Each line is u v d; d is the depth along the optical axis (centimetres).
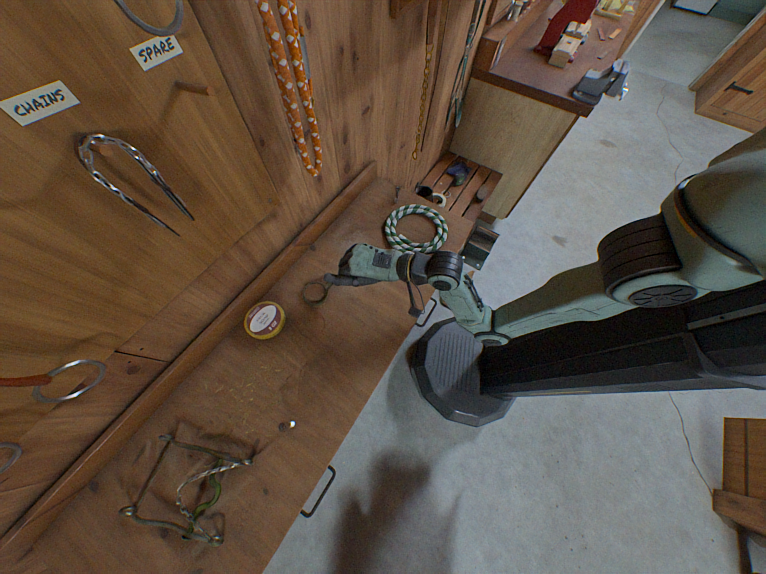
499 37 113.8
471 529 115.7
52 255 29.3
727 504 117.4
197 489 49.8
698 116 275.5
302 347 62.9
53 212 27.6
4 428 33.6
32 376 30.3
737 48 261.0
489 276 175.5
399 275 52.8
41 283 29.7
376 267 52.8
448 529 115.5
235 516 48.2
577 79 122.3
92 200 29.9
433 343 127.2
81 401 42.8
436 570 109.2
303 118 52.8
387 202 85.0
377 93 70.2
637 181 224.2
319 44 47.1
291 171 57.6
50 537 45.8
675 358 42.1
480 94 132.4
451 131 151.0
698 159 241.6
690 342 40.3
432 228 80.8
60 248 29.6
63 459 45.2
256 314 62.4
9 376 31.4
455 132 155.4
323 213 74.3
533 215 201.8
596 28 150.9
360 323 66.1
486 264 179.8
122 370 46.6
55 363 35.1
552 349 74.7
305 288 68.4
